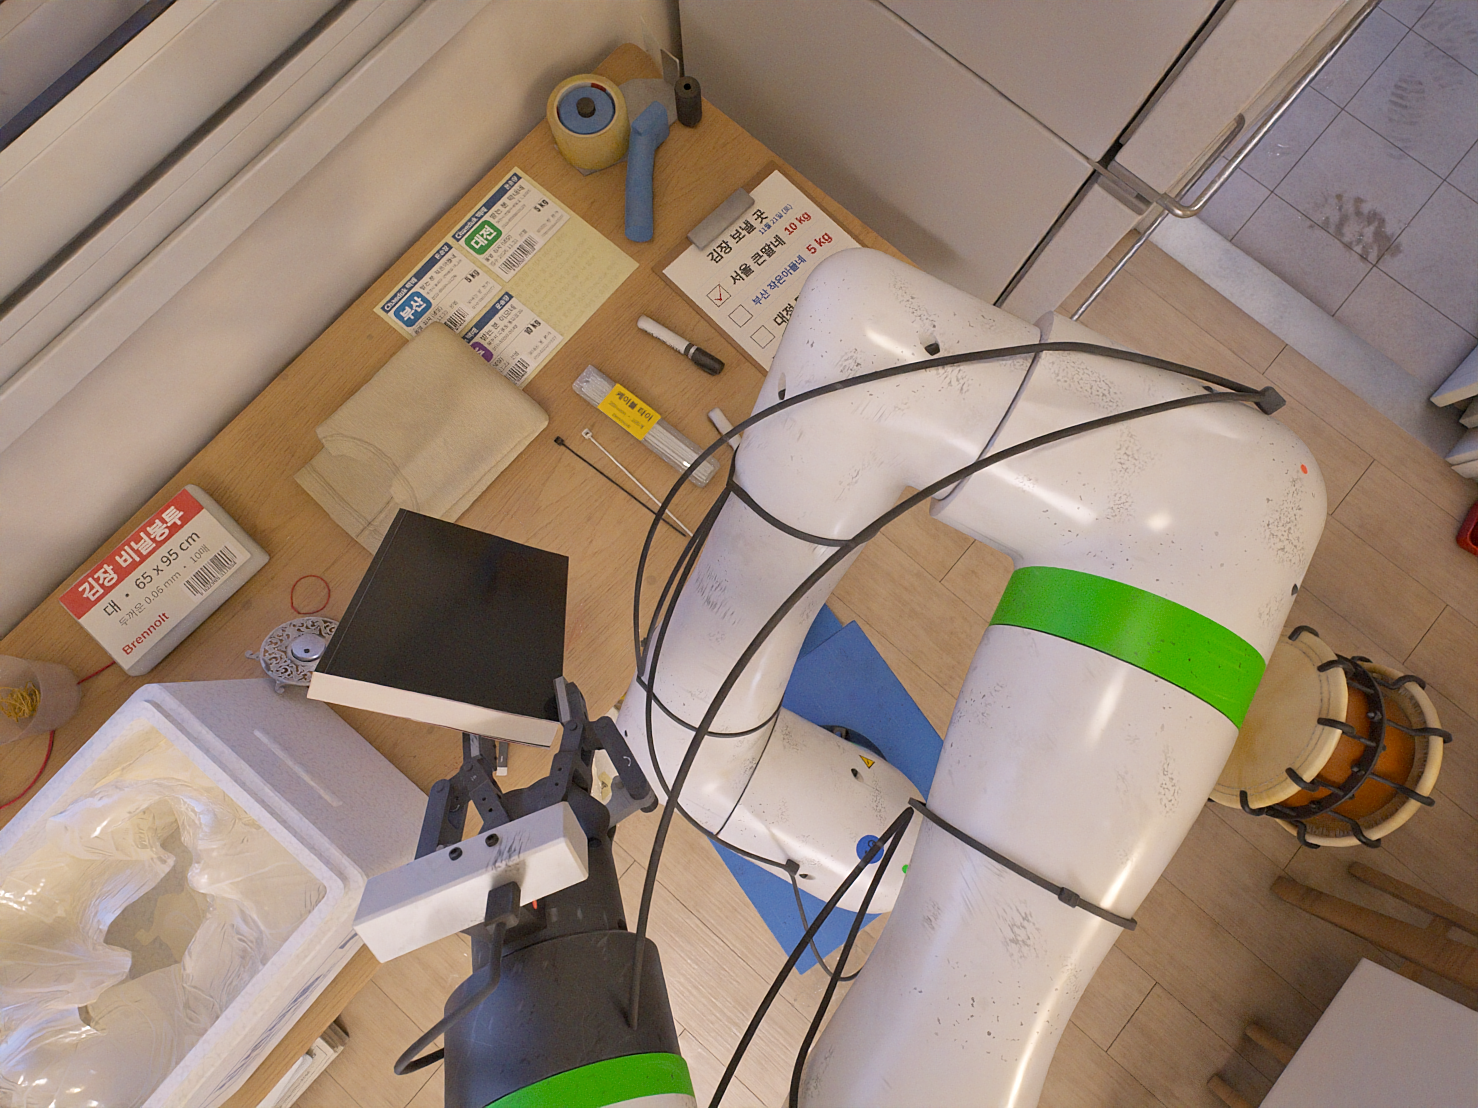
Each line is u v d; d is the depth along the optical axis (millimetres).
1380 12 1836
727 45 989
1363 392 1682
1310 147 1779
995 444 336
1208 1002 1488
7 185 591
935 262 1049
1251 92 590
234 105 690
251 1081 782
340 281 903
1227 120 620
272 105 692
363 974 799
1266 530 321
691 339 912
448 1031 305
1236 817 1543
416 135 843
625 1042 288
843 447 375
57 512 814
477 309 914
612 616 859
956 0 704
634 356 908
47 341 680
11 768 829
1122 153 709
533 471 885
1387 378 1688
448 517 866
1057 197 805
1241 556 318
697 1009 1479
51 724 817
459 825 419
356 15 696
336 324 911
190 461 884
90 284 675
